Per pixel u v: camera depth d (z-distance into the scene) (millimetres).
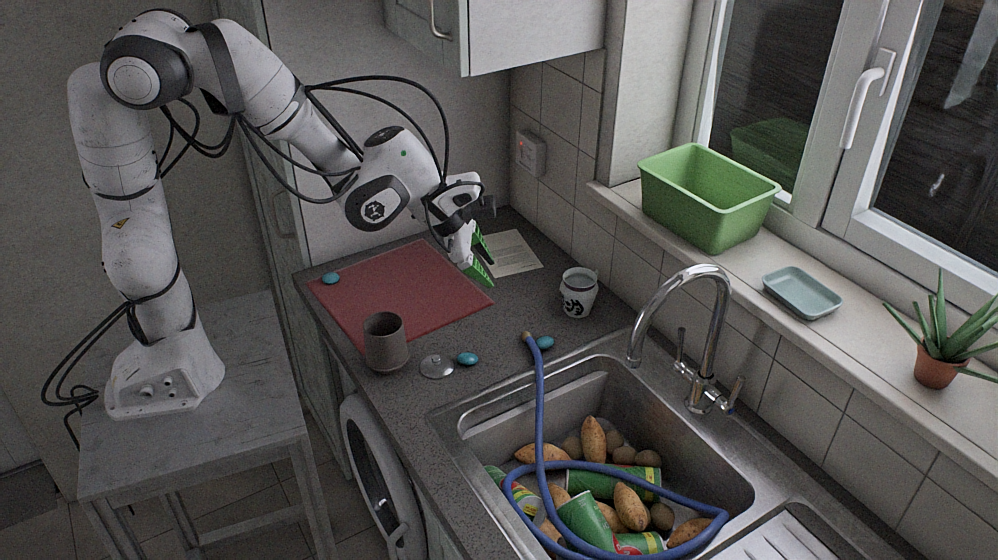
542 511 1250
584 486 1365
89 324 1976
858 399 1132
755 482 1222
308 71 1470
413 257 1752
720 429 1317
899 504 1124
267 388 1395
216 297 2147
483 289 1654
